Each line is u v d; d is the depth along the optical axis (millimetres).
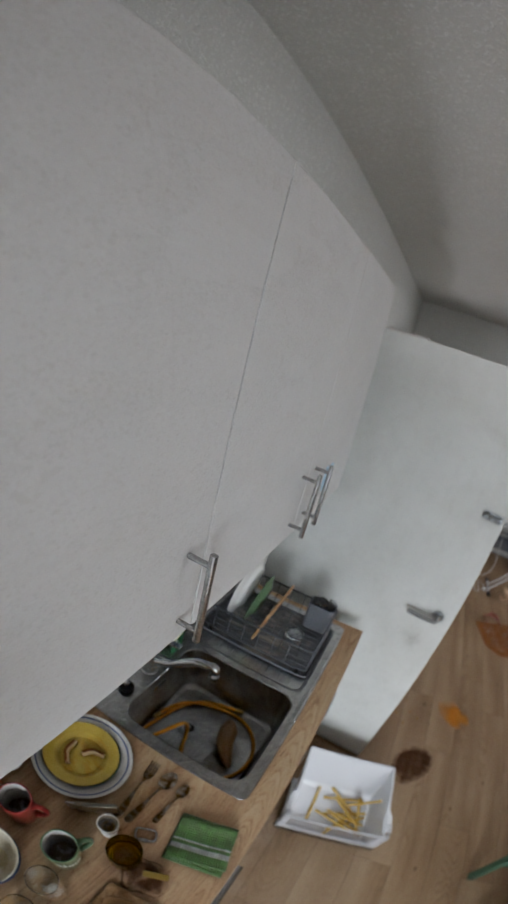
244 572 811
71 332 258
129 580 437
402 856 1187
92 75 164
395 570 1533
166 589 528
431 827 1340
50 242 210
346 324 839
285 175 410
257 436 623
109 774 730
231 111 285
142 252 284
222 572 697
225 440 533
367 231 1813
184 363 393
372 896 985
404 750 1837
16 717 311
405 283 3223
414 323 4620
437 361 1320
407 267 3089
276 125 841
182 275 337
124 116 203
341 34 590
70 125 176
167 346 360
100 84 173
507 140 819
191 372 409
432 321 4734
